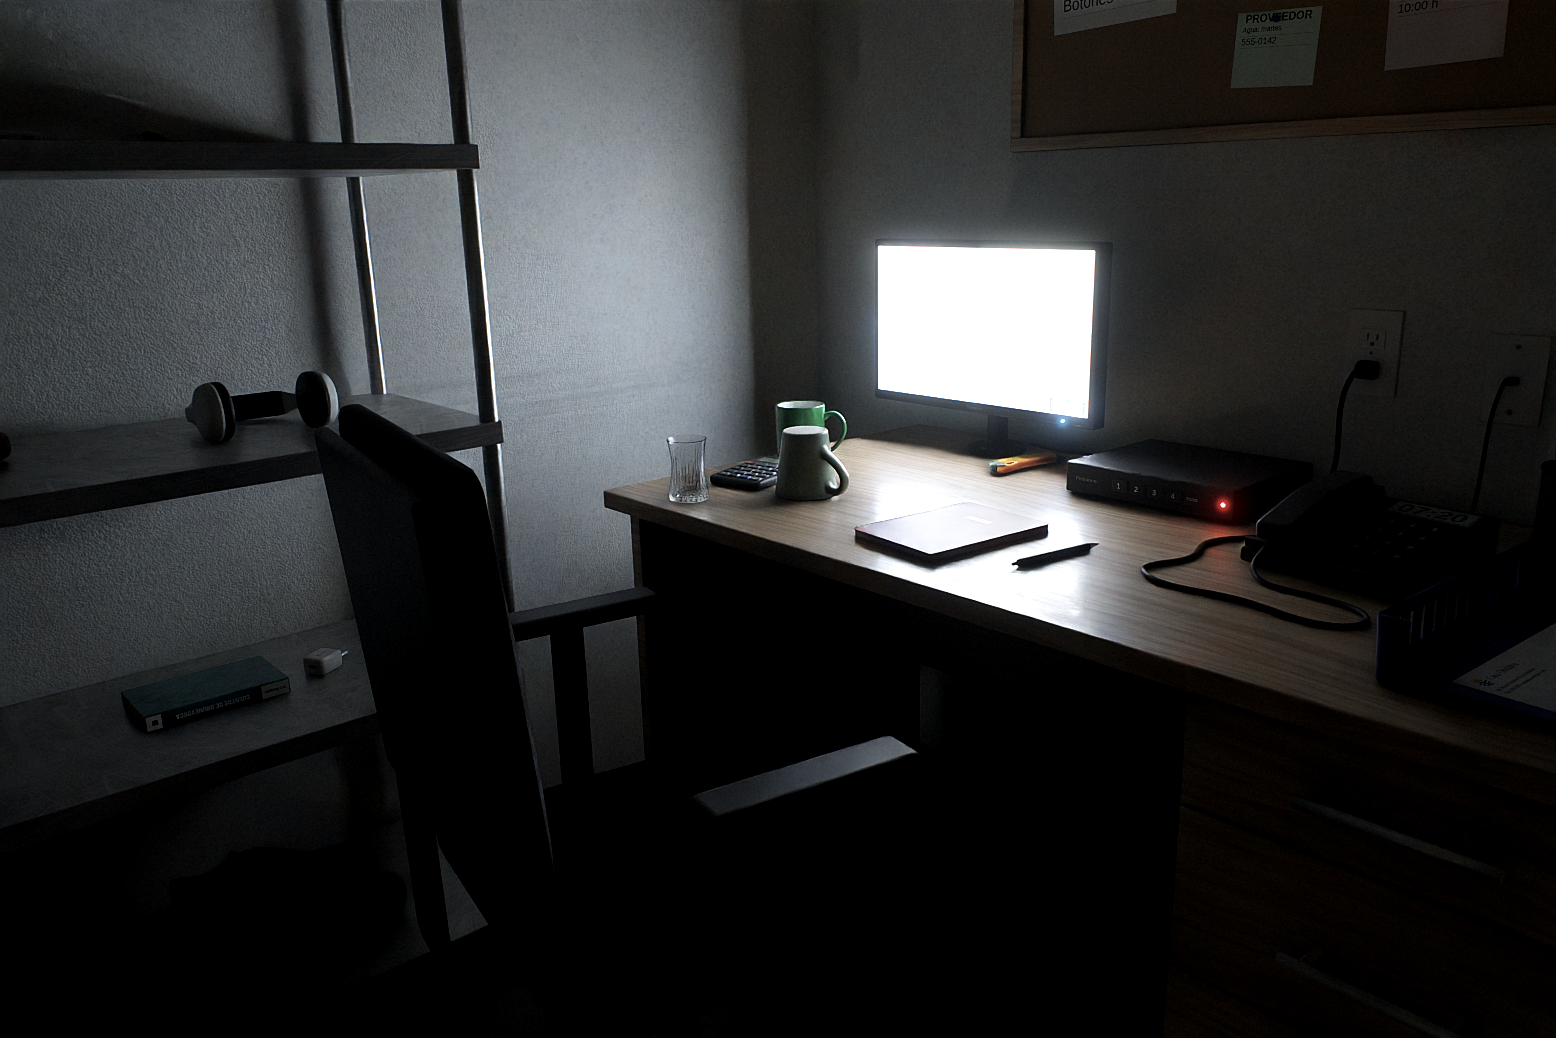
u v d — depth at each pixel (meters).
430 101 1.828
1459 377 1.559
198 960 1.546
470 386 1.959
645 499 1.748
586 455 2.135
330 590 1.863
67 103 1.515
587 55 1.992
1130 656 1.145
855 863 1.310
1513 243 1.483
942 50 2.084
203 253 1.653
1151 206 1.842
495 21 1.874
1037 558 1.399
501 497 1.586
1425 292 1.570
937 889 1.291
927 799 1.903
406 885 1.798
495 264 1.950
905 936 1.941
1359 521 1.385
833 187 2.347
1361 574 1.273
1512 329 1.502
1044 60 1.921
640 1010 1.101
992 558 1.429
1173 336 1.857
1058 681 2.034
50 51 1.493
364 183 1.741
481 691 0.983
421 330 1.885
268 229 1.705
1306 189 1.660
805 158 2.352
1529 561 1.238
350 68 1.693
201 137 1.625
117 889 1.731
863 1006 1.777
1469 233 1.518
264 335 1.727
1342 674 1.068
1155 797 2.050
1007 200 2.042
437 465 0.960
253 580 1.781
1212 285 1.792
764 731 2.091
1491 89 1.459
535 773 1.010
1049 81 1.921
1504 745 0.927
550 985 1.136
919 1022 1.740
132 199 1.583
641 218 2.122
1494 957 0.980
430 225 1.864
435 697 1.024
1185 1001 1.224
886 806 1.855
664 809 1.429
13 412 1.537
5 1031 1.498
